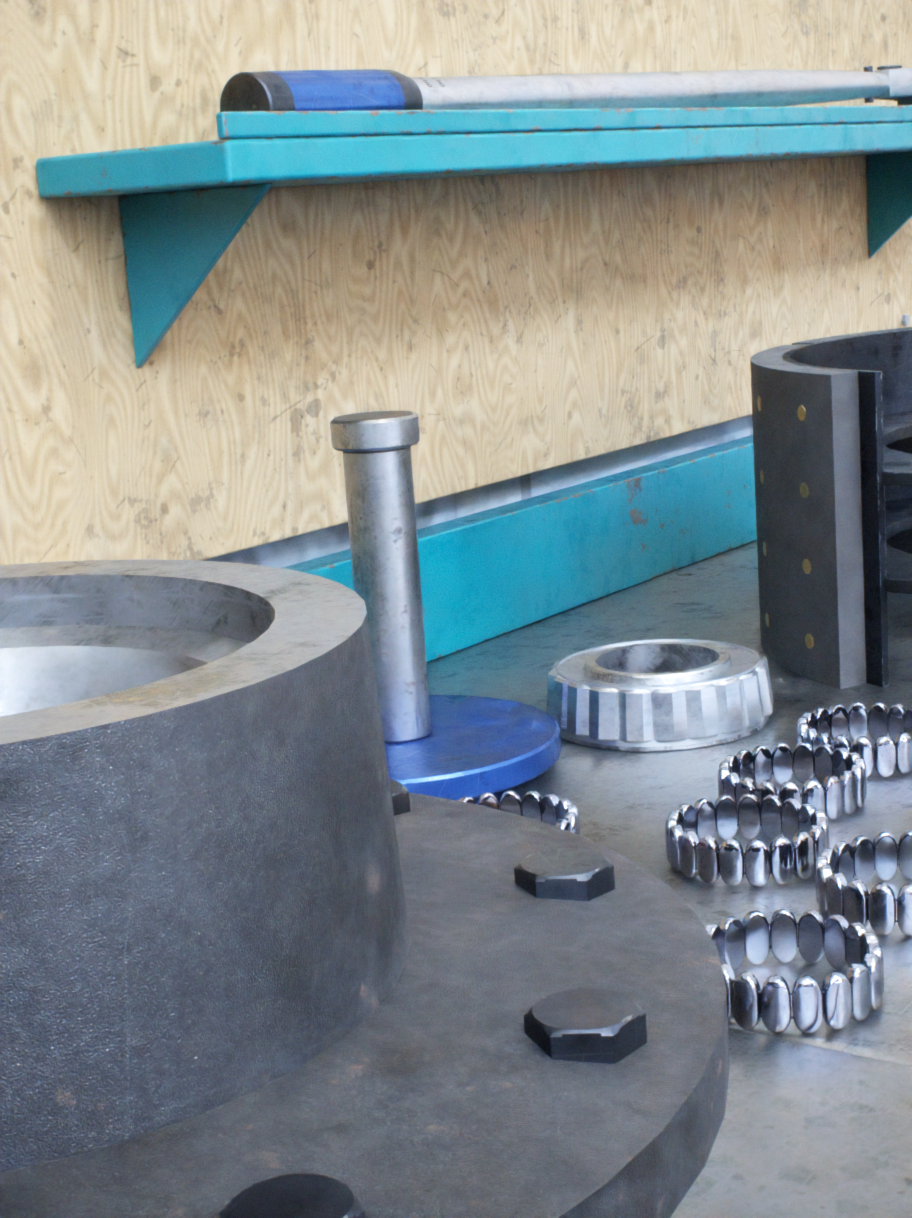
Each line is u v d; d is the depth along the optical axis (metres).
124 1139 0.351
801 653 1.145
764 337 1.595
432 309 1.239
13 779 0.335
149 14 1.029
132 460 1.040
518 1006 0.404
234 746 0.361
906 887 0.743
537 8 1.309
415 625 0.976
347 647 0.397
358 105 1.037
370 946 0.400
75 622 0.495
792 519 1.134
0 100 0.954
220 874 0.359
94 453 1.018
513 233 1.304
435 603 1.249
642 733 1.011
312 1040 0.379
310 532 1.193
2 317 0.964
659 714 1.009
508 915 0.455
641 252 1.435
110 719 0.345
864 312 1.742
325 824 0.384
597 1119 0.359
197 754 0.355
